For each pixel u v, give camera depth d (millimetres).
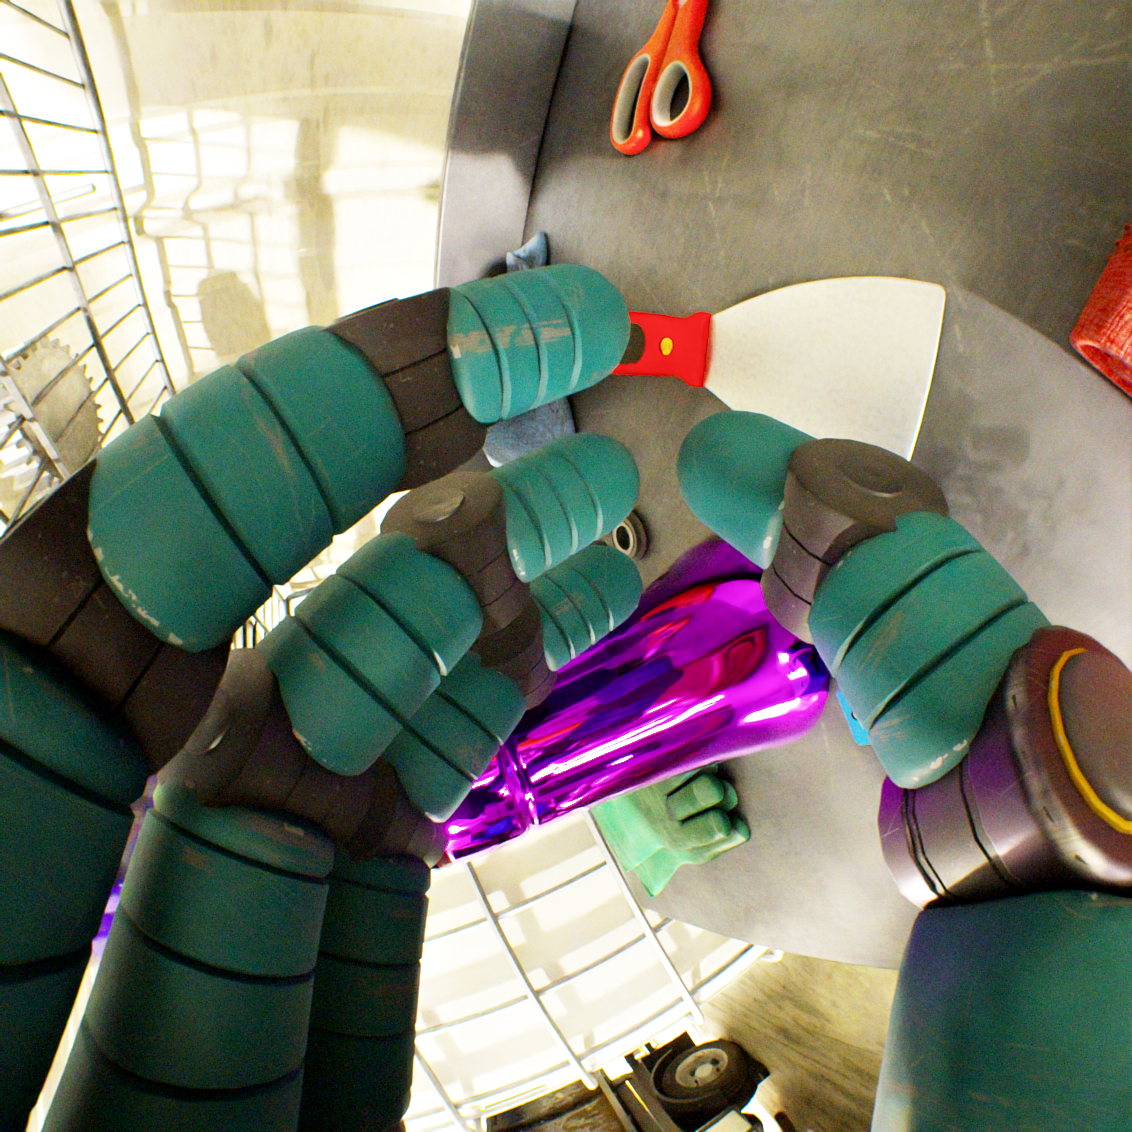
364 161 203
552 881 558
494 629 80
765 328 127
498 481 75
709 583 161
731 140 102
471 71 141
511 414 63
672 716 131
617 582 107
